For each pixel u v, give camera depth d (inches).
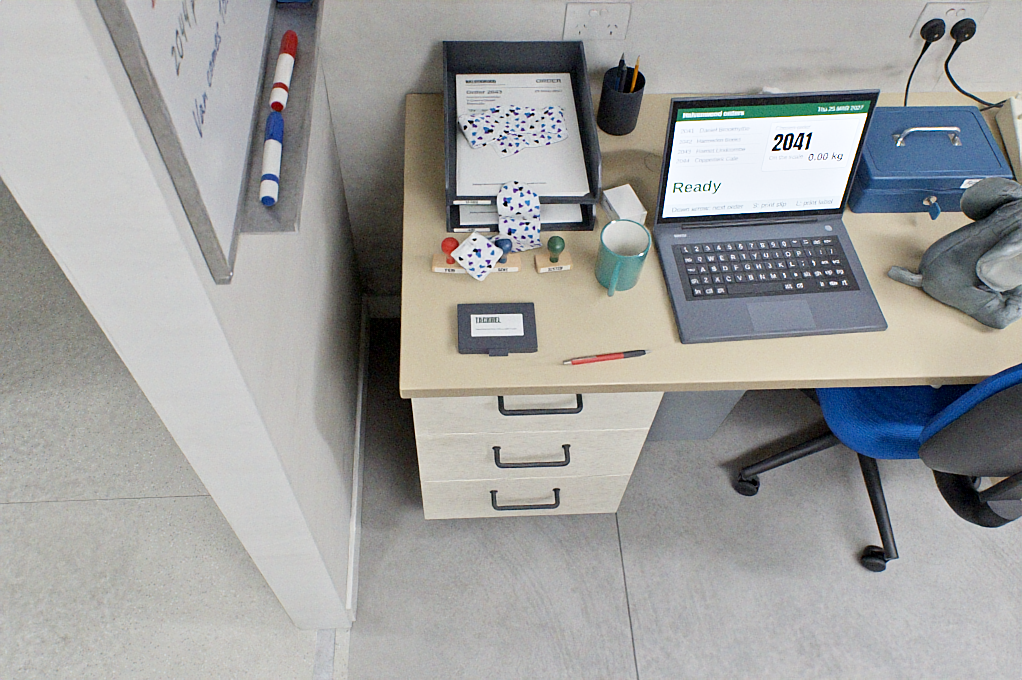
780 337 51.56
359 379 78.05
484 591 71.34
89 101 22.89
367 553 72.70
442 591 71.18
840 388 62.72
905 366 51.10
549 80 59.67
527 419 55.97
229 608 69.62
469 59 59.22
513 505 65.20
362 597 70.59
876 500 73.36
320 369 56.56
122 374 81.45
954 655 70.32
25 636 67.75
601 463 62.59
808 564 74.04
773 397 83.44
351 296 74.52
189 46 28.18
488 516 70.30
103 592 69.90
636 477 77.89
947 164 56.06
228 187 32.58
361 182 70.52
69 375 81.12
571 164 55.11
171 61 26.32
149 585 70.38
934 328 52.80
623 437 59.09
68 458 76.37
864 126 52.55
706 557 73.94
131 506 74.11
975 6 59.12
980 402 46.98
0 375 80.79
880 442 60.64
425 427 56.10
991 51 62.93
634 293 53.25
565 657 68.67
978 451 49.71
